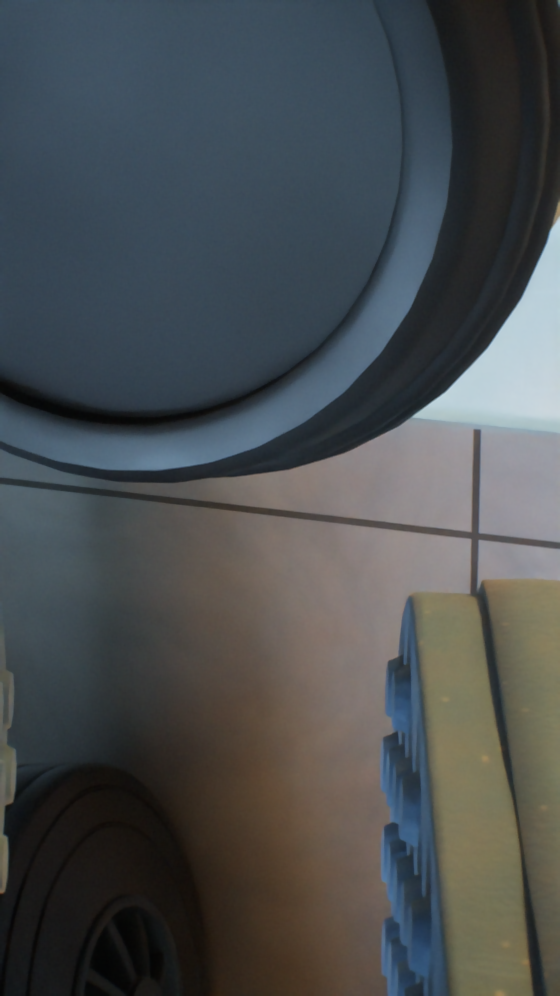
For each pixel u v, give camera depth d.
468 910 0.084
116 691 1.221
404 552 1.137
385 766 0.109
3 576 1.219
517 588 0.104
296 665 1.180
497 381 0.292
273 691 1.189
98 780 1.143
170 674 1.206
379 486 1.129
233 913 1.246
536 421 0.292
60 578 1.207
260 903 1.238
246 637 1.183
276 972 1.251
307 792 1.204
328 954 1.236
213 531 1.168
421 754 0.095
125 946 1.127
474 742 0.094
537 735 0.094
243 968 1.257
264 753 1.204
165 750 1.224
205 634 1.191
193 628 1.192
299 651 1.176
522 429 0.297
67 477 1.185
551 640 0.100
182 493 1.166
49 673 1.231
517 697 0.096
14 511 1.202
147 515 1.177
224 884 1.242
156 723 1.220
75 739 1.240
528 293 0.286
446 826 0.089
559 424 0.291
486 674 0.099
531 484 1.103
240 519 1.161
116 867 1.137
